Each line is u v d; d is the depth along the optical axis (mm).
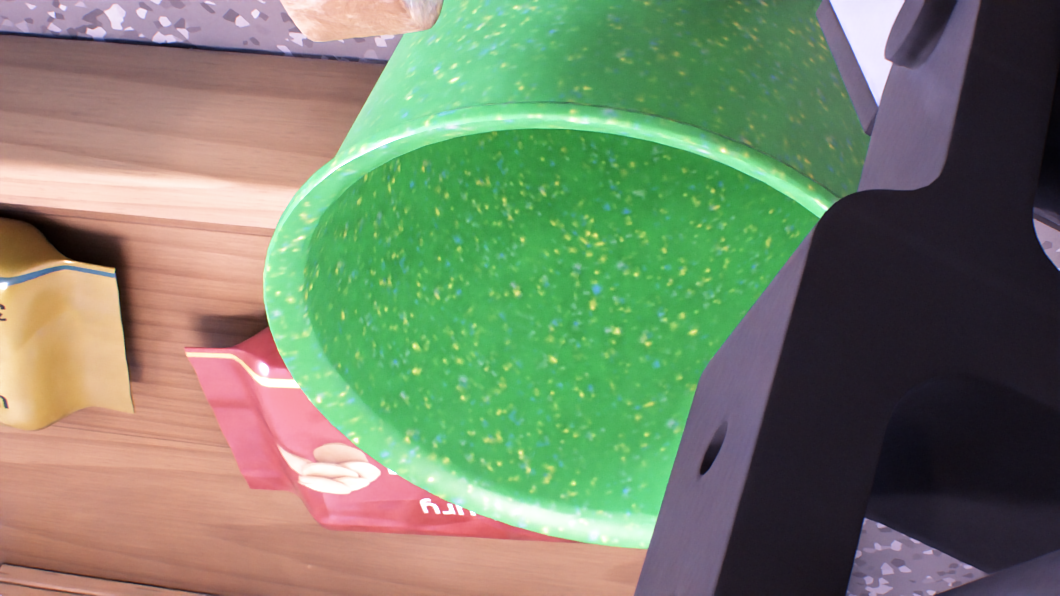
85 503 533
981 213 104
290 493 514
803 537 91
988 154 107
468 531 477
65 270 451
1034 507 105
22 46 426
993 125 108
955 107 108
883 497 107
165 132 410
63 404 480
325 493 474
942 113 110
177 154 406
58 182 408
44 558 556
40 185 410
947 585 511
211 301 466
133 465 517
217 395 474
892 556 506
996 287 102
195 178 403
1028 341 101
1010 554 108
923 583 512
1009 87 110
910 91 118
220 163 404
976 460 104
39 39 427
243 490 516
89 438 512
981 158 106
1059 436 101
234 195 402
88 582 556
